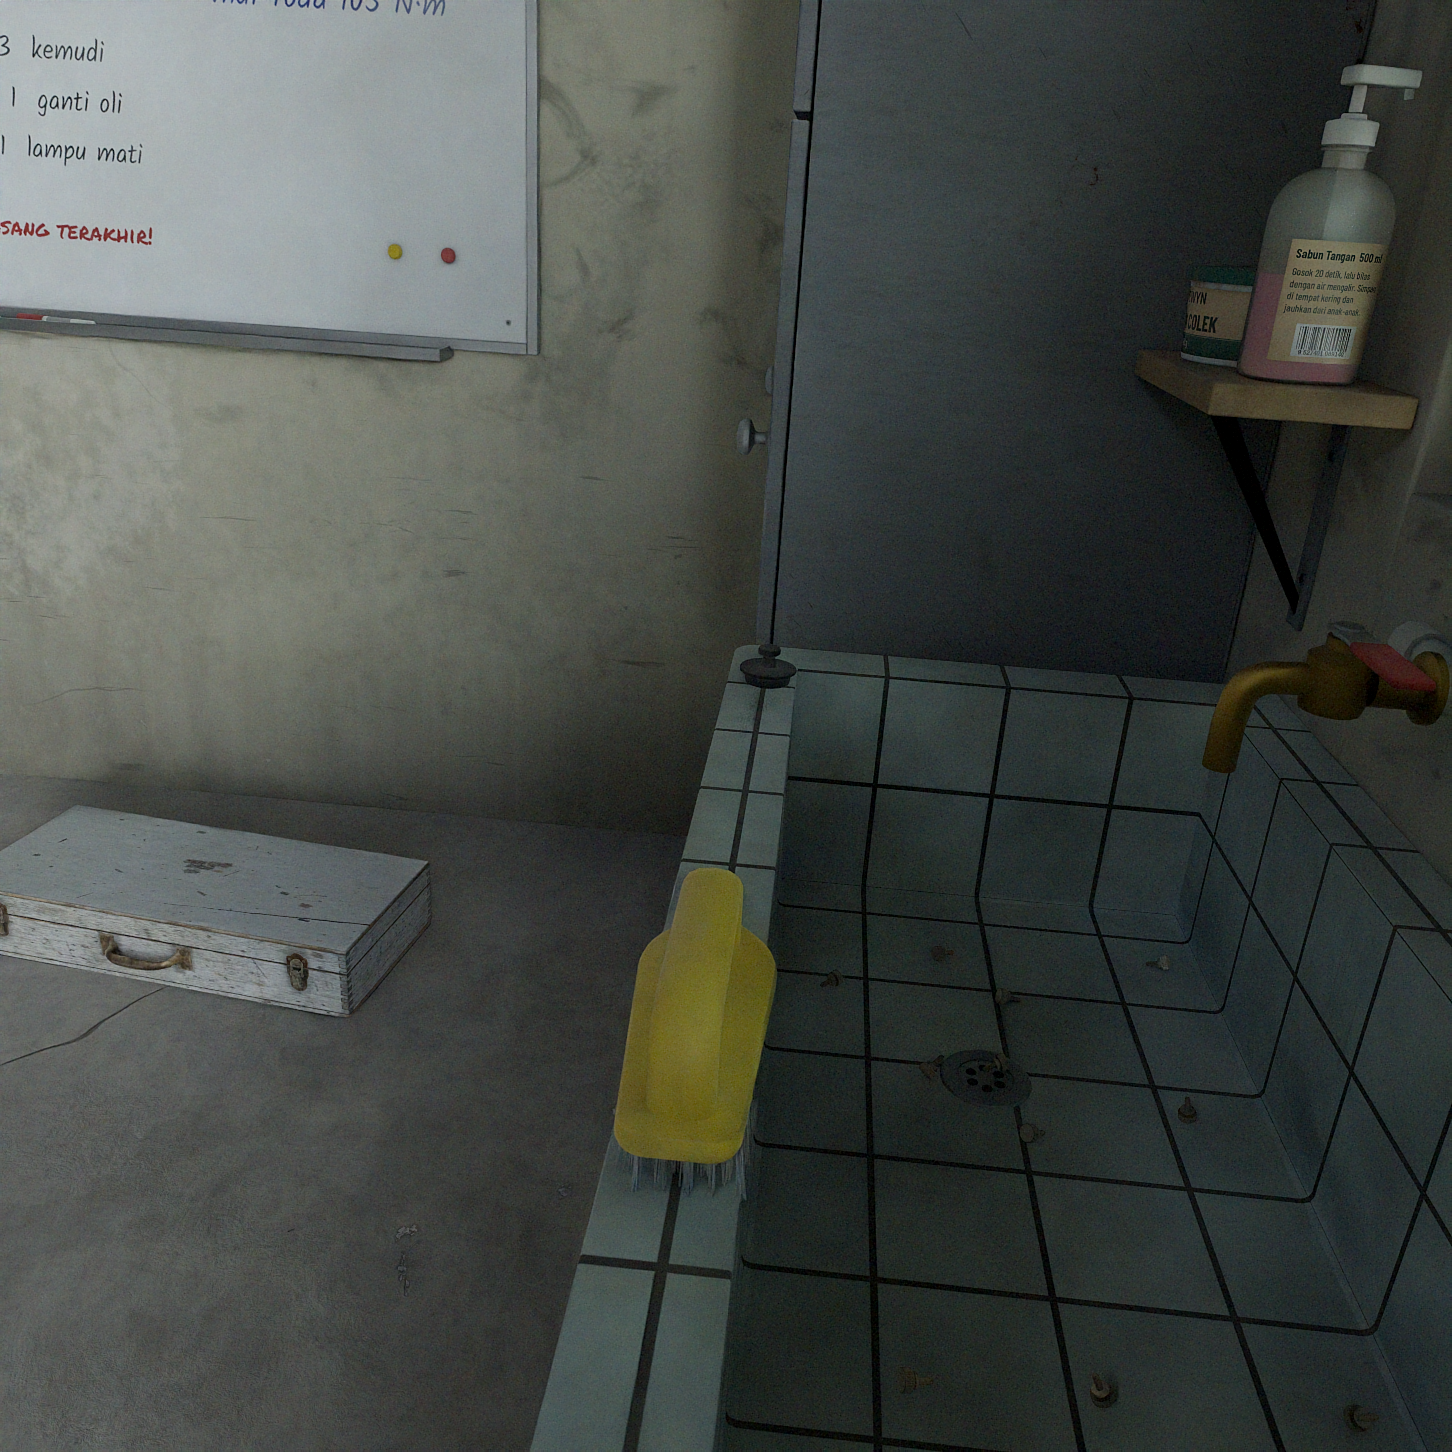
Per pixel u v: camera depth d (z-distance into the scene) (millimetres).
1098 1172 791
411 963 2007
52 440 2263
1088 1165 797
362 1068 1761
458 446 2207
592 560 2266
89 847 2045
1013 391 1107
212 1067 1743
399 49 1958
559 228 2056
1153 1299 699
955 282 1077
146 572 2346
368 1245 1467
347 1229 1488
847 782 1073
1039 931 1059
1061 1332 675
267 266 2100
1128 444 1117
